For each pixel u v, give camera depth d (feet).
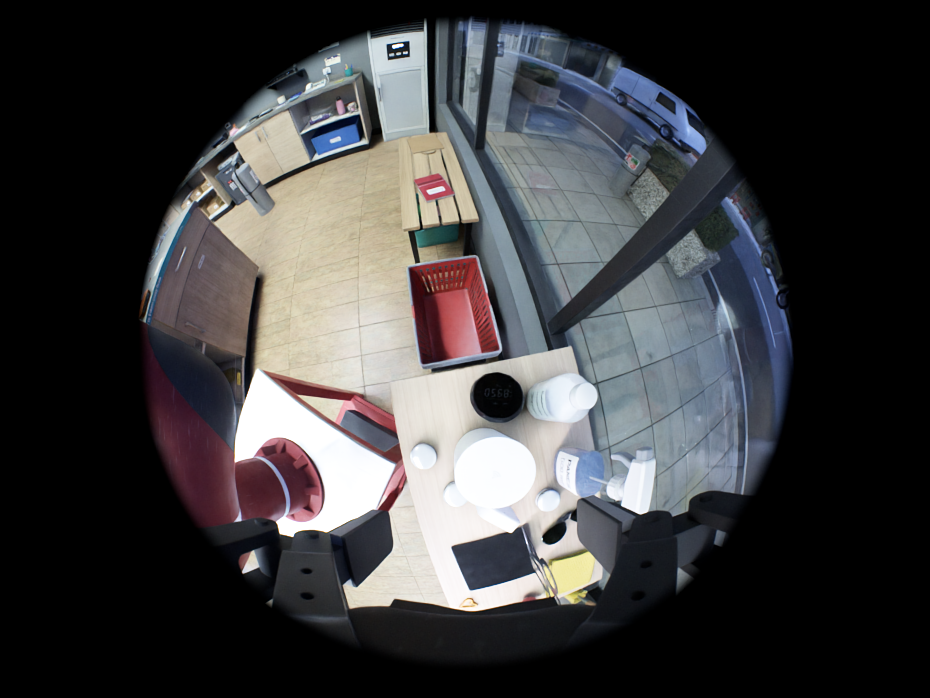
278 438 1.250
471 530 1.113
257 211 4.599
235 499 0.403
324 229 4.655
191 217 1.539
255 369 3.667
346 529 0.180
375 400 3.728
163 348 0.251
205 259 2.178
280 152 4.134
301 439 1.300
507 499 0.826
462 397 1.334
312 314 4.065
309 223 4.718
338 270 4.350
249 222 4.789
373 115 5.215
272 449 1.148
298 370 3.753
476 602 0.926
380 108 4.496
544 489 1.191
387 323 4.097
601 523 0.176
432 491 1.174
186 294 1.784
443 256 4.533
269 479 0.870
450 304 3.830
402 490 3.343
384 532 0.239
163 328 1.338
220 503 0.308
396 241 4.593
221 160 3.268
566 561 1.010
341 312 4.107
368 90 4.094
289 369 3.746
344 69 2.873
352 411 2.990
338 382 3.759
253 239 4.581
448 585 0.973
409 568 2.875
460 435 1.275
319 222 4.721
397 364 3.914
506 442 0.862
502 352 3.751
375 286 4.284
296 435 1.303
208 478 0.299
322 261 4.400
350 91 3.847
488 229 3.132
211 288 2.437
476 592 0.959
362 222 4.726
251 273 3.708
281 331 3.929
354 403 3.226
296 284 4.227
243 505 0.568
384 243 4.569
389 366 3.896
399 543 3.034
